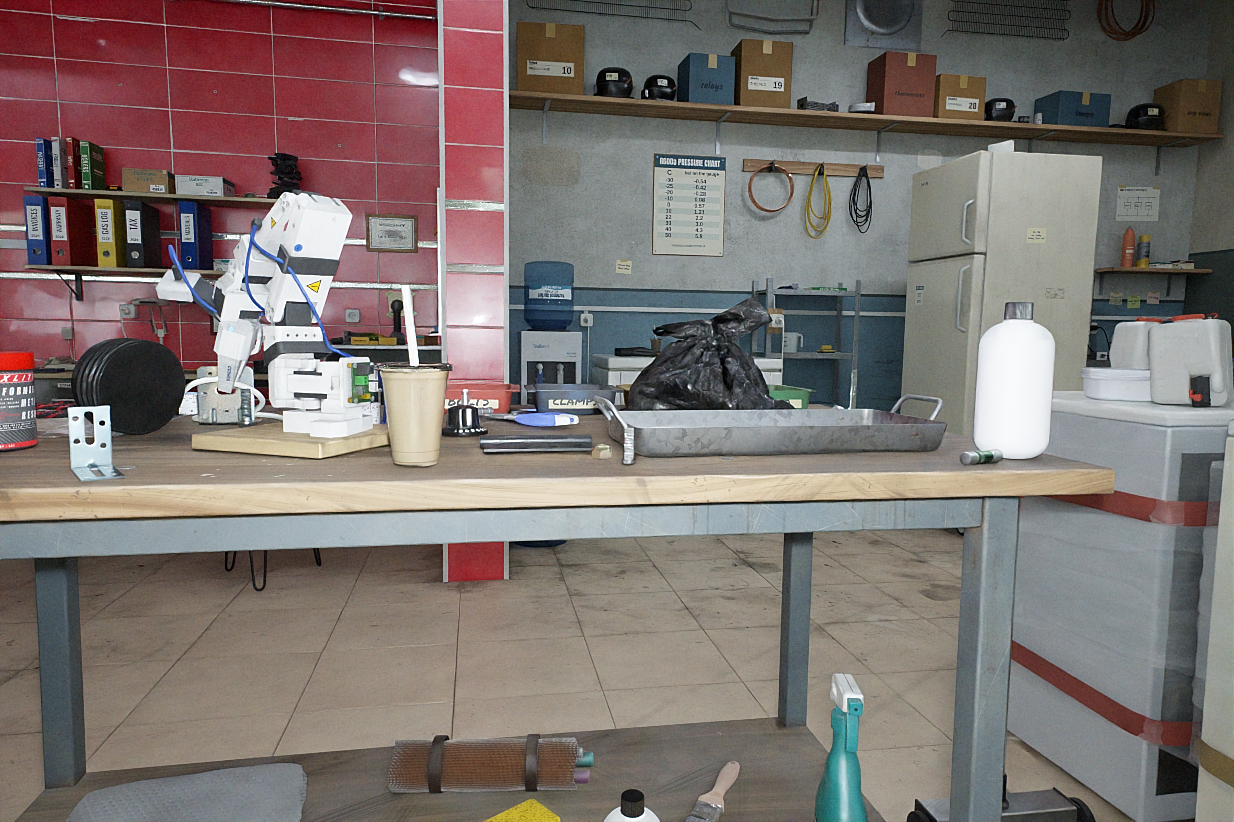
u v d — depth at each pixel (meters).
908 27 4.797
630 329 4.701
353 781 1.234
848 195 4.854
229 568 3.305
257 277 0.920
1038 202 3.854
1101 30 5.035
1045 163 3.840
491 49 2.983
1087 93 4.803
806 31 4.665
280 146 4.269
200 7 4.140
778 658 2.467
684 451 0.828
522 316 4.582
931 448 0.896
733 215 4.741
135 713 2.075
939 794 1.759
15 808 1.675
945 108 4.652
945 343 4.055
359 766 1.276
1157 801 1.638
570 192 4.560
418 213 4.426
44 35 4.034
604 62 4.521
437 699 2.162
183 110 4.173
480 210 3.035
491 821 1.083
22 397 0.811
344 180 4.342
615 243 4.634
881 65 4.605
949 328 4.021
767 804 1.189
